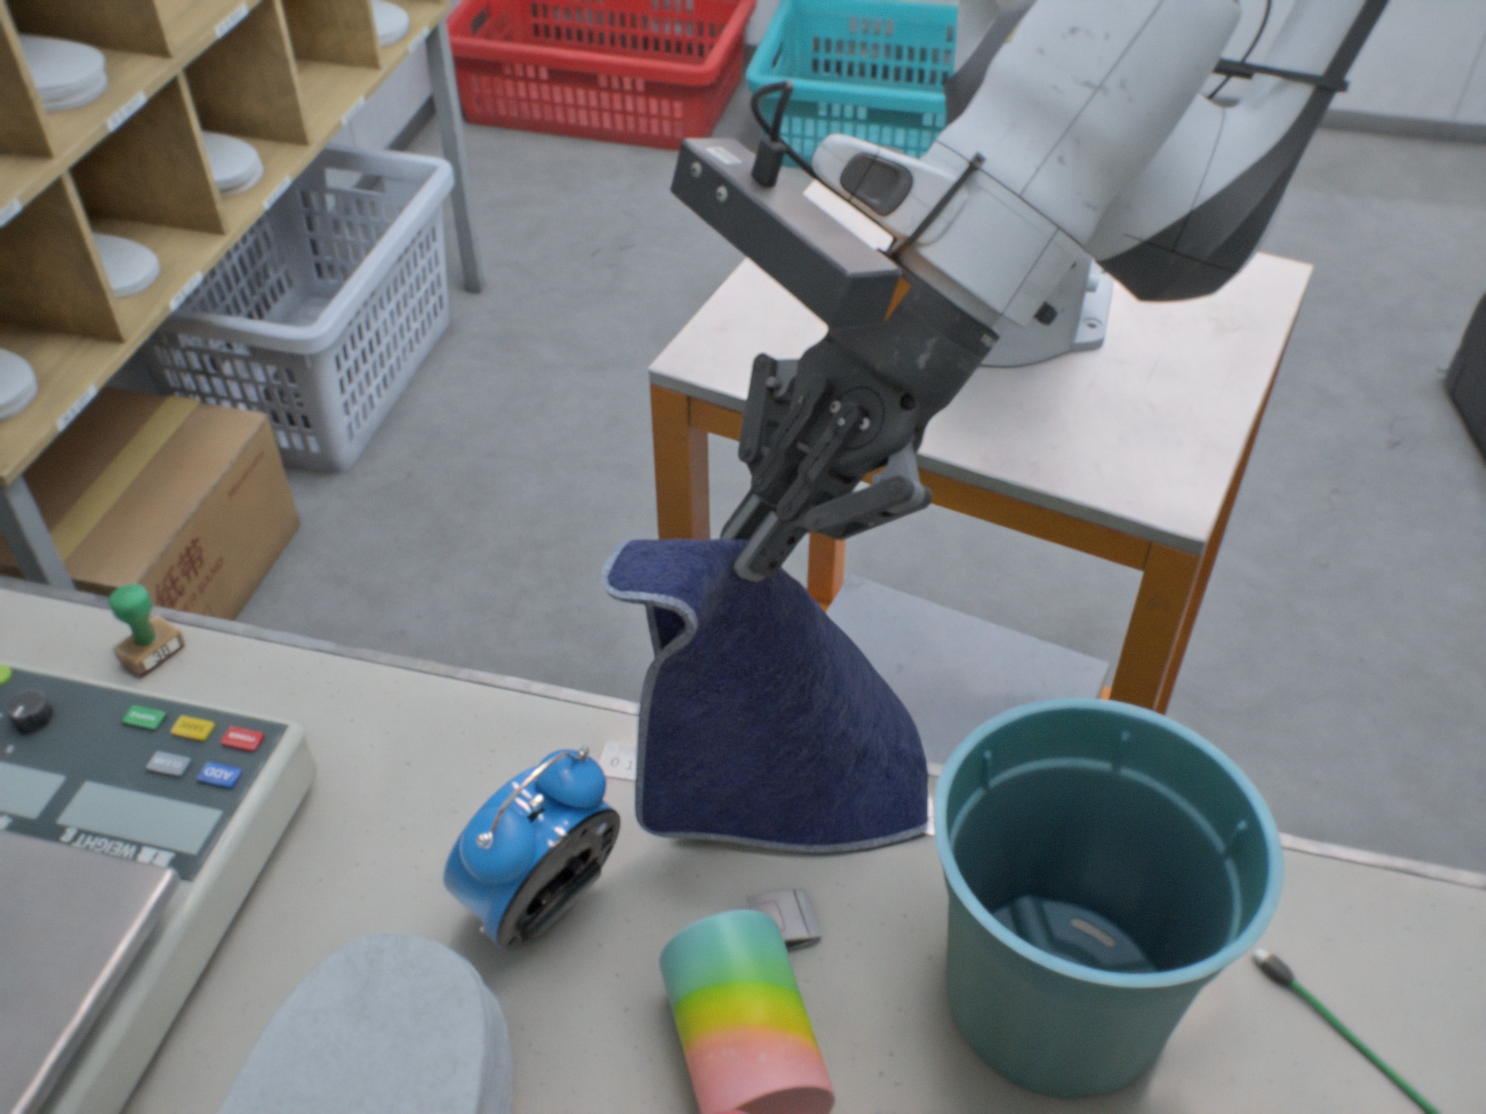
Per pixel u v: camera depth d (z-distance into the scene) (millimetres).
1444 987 804
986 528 2197
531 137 3051
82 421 2035
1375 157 2984
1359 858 864
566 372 2474
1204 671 1992
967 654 1588
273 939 824
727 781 833
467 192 2502
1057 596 2094
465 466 2299
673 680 775
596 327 2567
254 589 2097
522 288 2654
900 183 656
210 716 858
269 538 2115
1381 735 1914
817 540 1719
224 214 1787
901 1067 770
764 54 2886
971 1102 756
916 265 677
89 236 1549
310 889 848
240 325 2061
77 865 748
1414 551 2161
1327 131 3062
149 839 796
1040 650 1592
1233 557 2152
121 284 1699
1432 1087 763
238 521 2022
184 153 1725
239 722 855
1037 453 1079
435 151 3008
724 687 790
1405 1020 790
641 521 2208
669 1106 754
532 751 919
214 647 983
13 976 703
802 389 719
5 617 1003
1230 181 719
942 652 1590
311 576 2124
